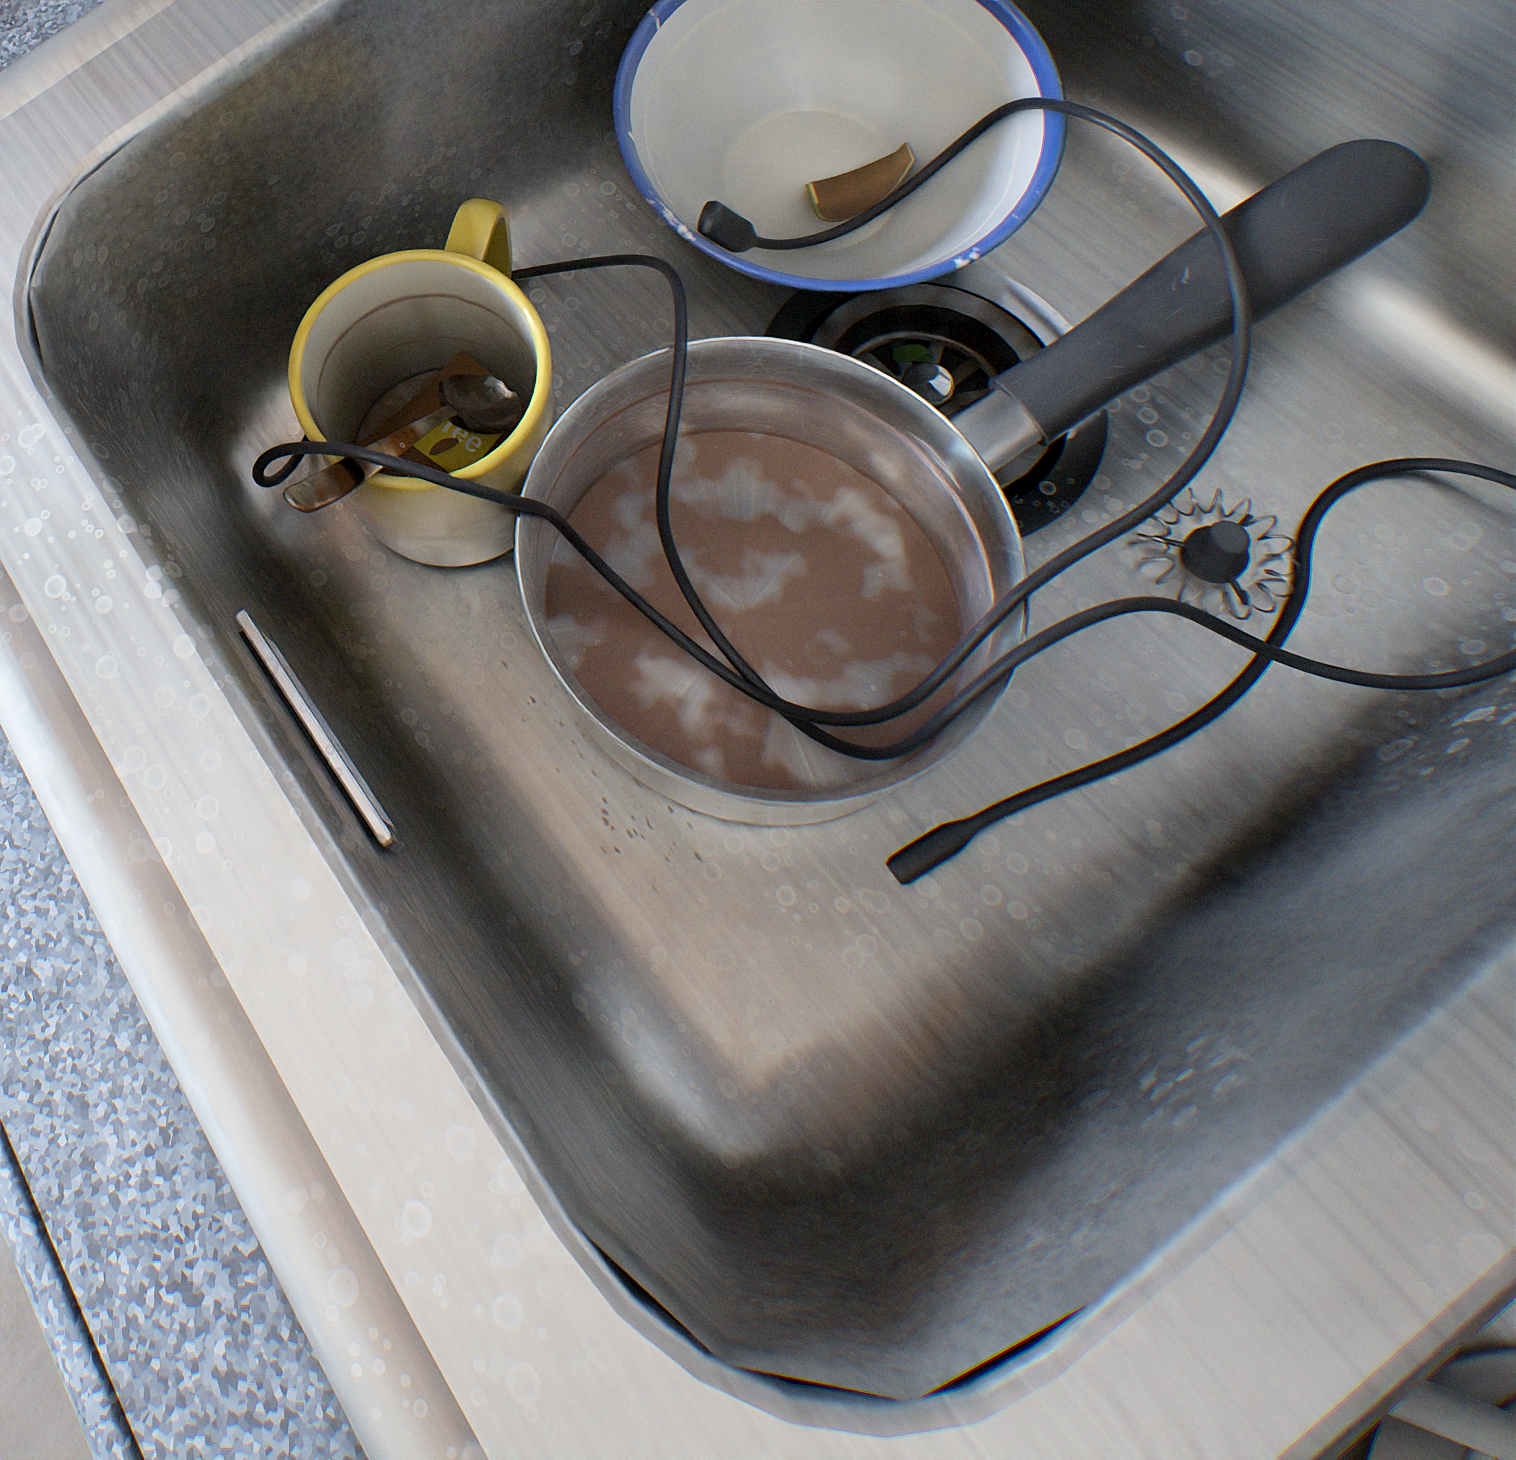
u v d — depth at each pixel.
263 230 0.479
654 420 0.464
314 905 0.292
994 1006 0.372
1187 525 0.425
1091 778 0.394
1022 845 0.393
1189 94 0.465
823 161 0.514
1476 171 0.391
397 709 0.456
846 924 0.395
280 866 0.298
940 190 0.484
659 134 0.504
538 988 0.386
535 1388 0.241
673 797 0.412
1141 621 0.414
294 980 0.286
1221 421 0.379
